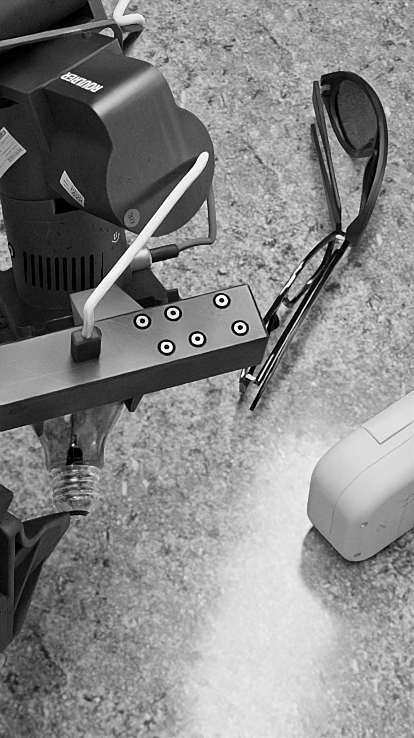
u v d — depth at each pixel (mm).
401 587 976
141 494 1009
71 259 735
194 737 920
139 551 987
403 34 1240
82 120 655
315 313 1090
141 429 1036
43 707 929
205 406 1046
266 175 1158
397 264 1114
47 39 672
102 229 736
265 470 1020
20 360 670
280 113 1192
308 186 1153
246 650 951
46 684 937
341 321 1086
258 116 1190
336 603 969
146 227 652
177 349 680
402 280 1107
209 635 956
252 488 1013
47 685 937
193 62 1220
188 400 1049
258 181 1154
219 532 995
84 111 648
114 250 746
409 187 1153
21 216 730
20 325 736
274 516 1002
